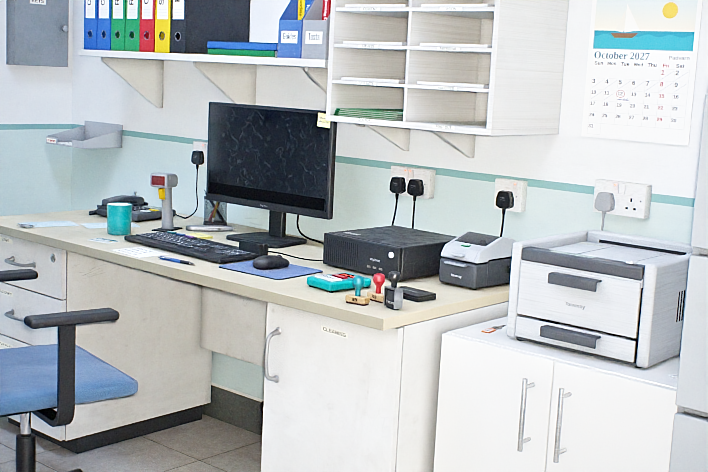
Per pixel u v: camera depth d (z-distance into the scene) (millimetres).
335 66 2991
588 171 2852
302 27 3124
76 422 3487
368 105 3120
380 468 2549
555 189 2922
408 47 2802
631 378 2265
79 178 4388
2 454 3484
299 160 3268
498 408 2480
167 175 3458
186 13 3431
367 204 3373
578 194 2877
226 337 3752
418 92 2855
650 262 2452
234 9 3582
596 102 2813
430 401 2611
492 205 3062
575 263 2397
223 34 3560
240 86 3603
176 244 3165
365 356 2552
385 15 3076
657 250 2606
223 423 3890
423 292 2661
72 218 3694
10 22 4089
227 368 3877
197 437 3731
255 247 3089
